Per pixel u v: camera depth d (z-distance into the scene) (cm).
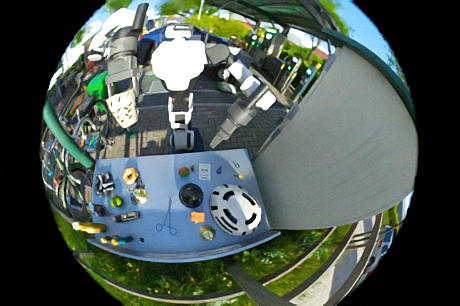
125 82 203.4
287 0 87.0
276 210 54.8
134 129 146.3
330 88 24.5
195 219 35.1
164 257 26.5
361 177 16.8
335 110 24.7
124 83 200.6
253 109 37.4
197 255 31.3
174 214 42.9
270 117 240.5
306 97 35.2
